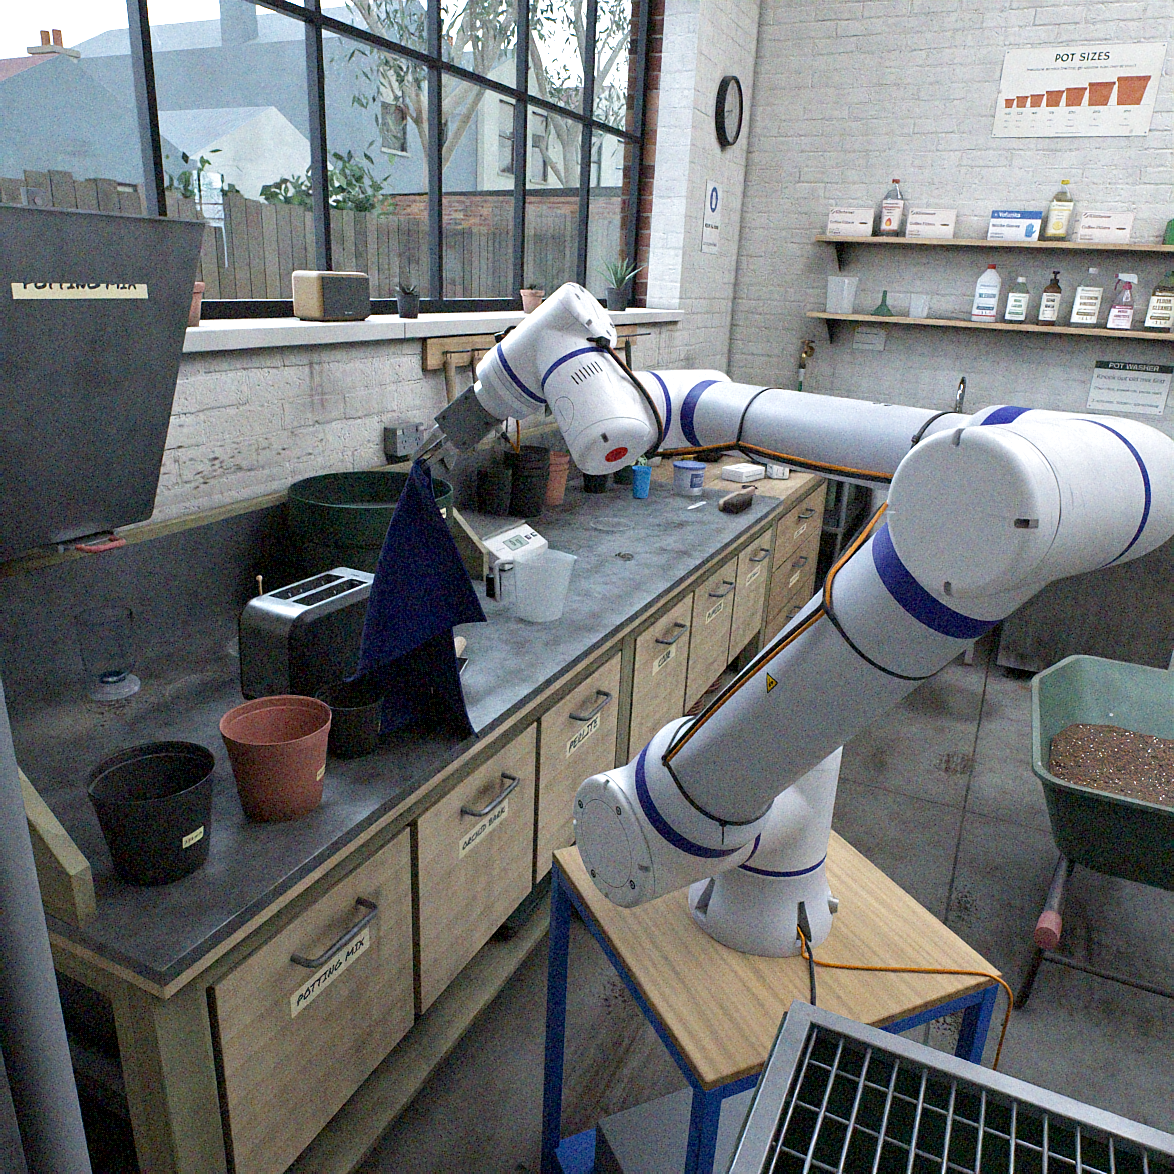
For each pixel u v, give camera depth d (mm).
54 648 1550
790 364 4606
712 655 2767
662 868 1022
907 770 3156
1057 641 3781
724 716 900
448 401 2450
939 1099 737
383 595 1329
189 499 1787
